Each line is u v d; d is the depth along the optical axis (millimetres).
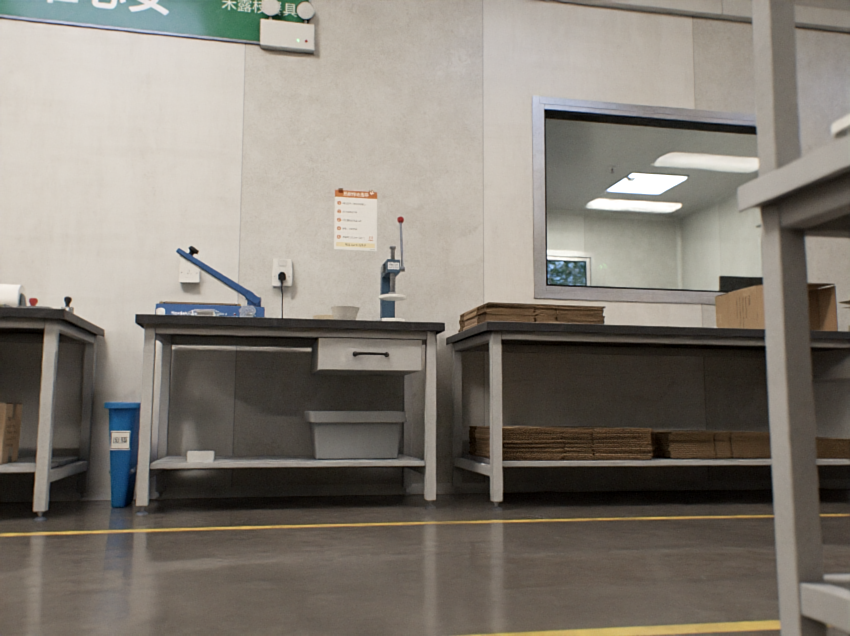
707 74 4281
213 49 3752
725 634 1365
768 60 1083
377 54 3915
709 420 4056
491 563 1985
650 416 3993
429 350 3165
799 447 1019
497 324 3107
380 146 3865
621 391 3976
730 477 4043
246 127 3742
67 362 3467
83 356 3483
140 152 3630
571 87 4110
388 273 3453
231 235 3671
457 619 1447
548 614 1487
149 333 2955
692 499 3517
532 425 3862
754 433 3458
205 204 3663
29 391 3423
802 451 1019
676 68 4247
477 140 3971
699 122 4245
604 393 3957
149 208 3610
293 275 3708
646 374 4014
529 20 4104
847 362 3512
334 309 3149
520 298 3923
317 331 3084
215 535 2419
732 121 4276
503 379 3859
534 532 2505
